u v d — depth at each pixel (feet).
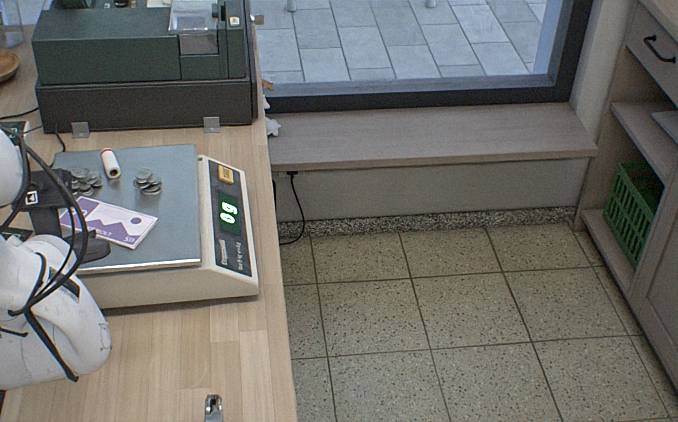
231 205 4.532
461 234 9.323
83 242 2.660
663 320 7.559
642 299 7.879
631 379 7.777
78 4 5.282
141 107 5.274
